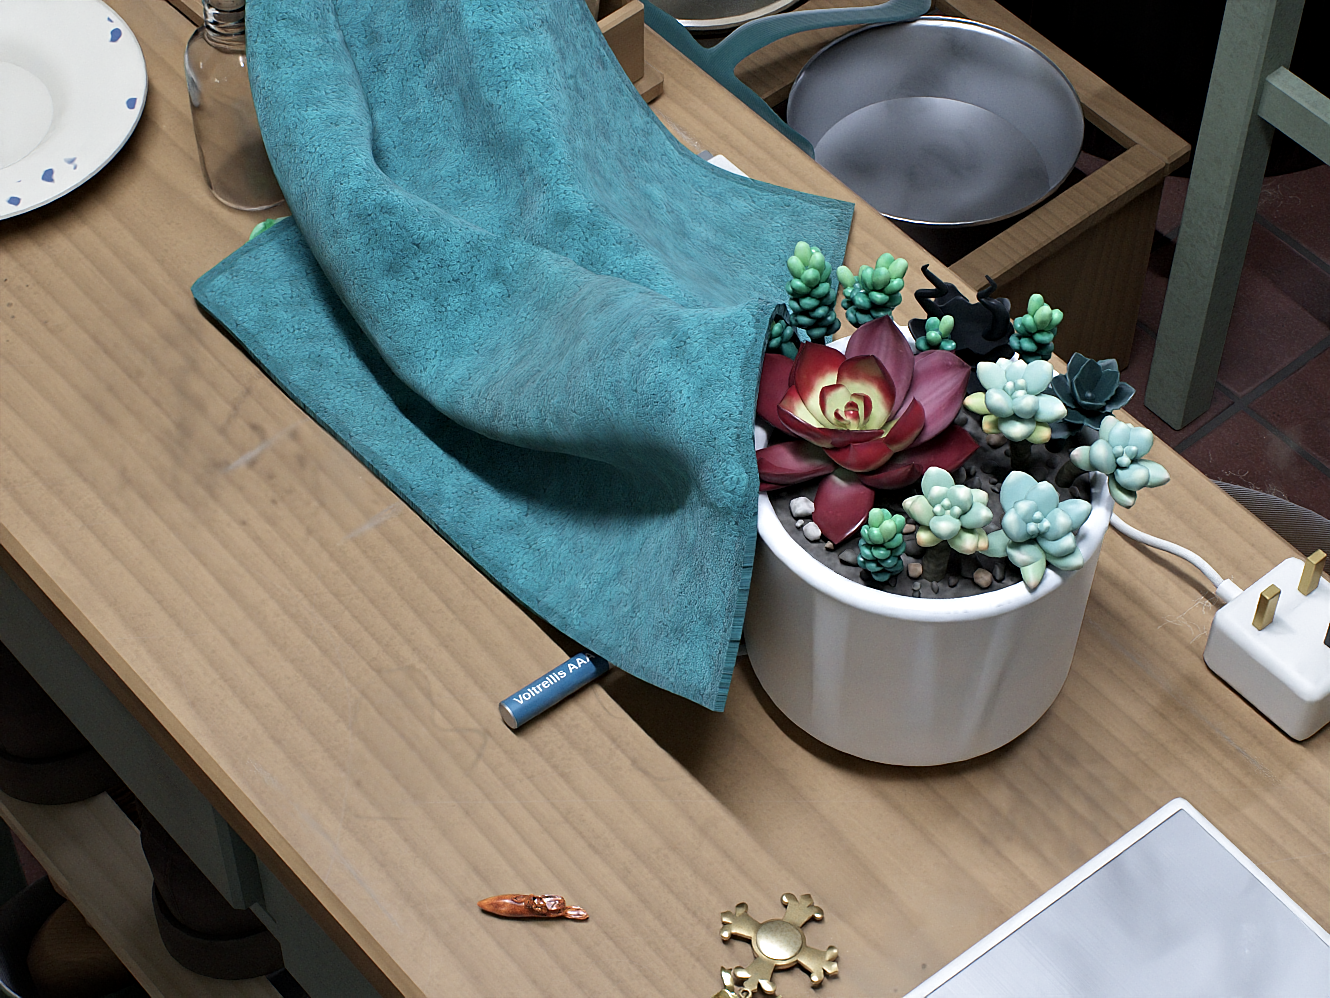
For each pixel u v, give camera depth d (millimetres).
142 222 1108
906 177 2096
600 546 981
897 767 955
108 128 1116
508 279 1009
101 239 1102
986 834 939
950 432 898
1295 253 2310
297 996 1882
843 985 904
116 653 983
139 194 1117
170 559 1007
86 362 1064
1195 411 2187
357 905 921
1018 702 925
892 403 888
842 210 1106
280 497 1024
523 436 970
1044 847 936
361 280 1010
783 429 907
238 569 1005
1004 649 892
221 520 1018
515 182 1030
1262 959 880
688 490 920
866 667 898
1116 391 902
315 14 1043
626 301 953
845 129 2126
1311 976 876
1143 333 2254
